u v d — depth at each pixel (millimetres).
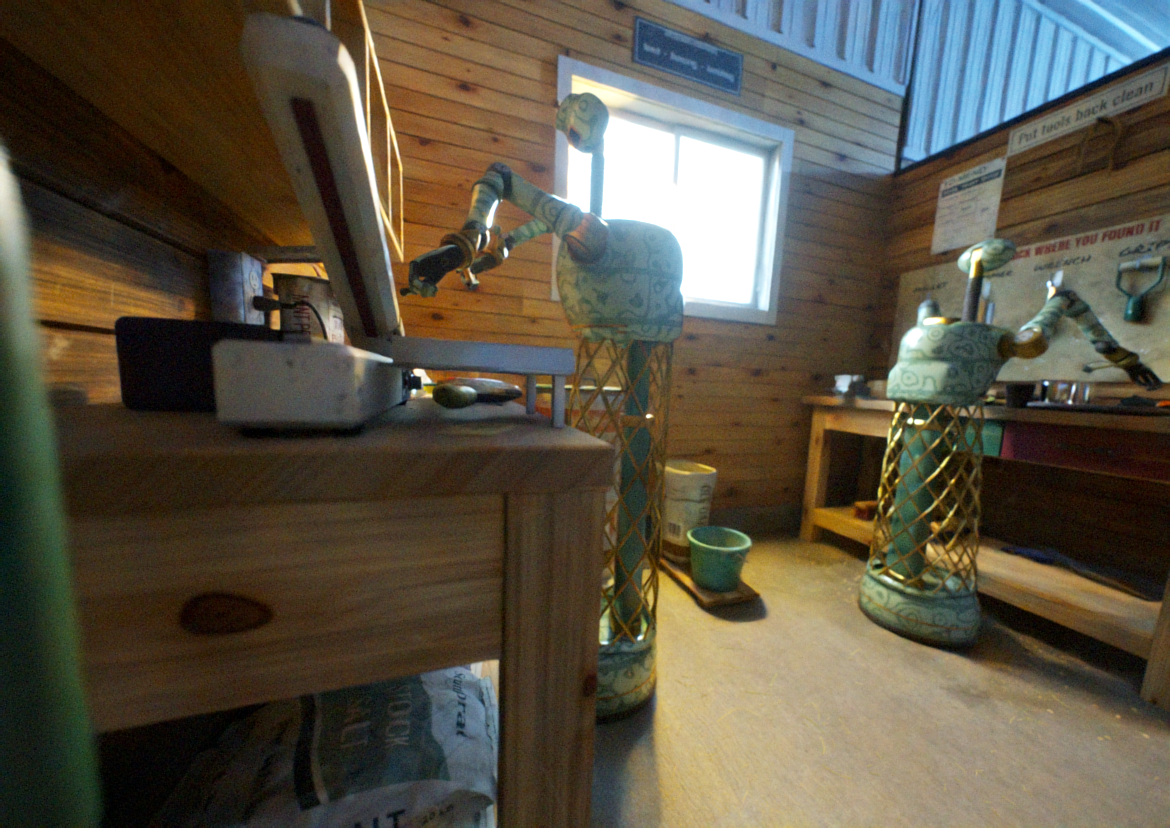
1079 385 1672
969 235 2225
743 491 2556
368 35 616
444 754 466
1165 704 1274
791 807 924
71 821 114
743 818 896
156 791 559
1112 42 3111
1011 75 2818
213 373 417
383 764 441
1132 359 1395
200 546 257
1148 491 1656
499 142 1823
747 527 2606
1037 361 1955
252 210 744
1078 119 1836
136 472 231
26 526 103
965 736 1140
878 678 1357
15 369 100
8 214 99
